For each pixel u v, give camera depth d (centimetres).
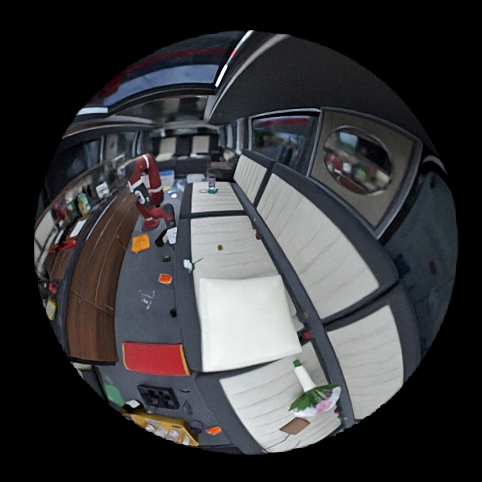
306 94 17.1
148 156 51.0
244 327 28.0
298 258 49.8
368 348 15.0
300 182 46.2
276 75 10.8
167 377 30.6
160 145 164.3
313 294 41.7
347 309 27.9
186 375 34.3
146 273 74.0
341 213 31.8
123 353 25.5
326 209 36.8
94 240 37.7
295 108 35.4
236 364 22.4
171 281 75.2
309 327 41.3
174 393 23.2
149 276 73.4
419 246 10.3
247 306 32.4
